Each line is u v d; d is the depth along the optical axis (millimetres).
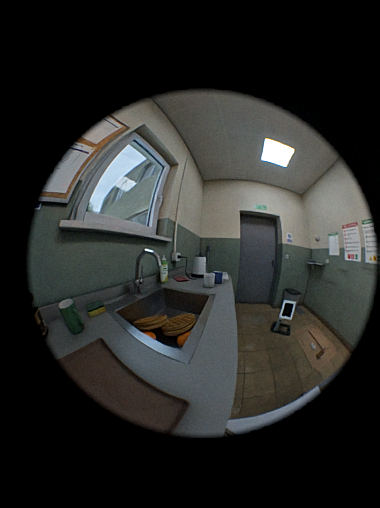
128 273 453
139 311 373
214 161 1061
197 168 1273
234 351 156
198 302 540
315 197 554
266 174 1050
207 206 1795
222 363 123
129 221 493
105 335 109
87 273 192
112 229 285
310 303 1006
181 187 877
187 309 562
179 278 838
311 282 1134
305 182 548
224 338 209
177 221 933
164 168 654
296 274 1386
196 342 194
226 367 110
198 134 392
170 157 559
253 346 758
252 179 1385
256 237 1828
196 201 1467
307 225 1153
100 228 219
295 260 1379
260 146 392
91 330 83
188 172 980
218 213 1753
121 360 68
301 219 1200
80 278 150
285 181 955
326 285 610
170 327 305
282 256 1476
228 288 646
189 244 1359
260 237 1802
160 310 542
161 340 300
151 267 659
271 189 1337
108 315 196
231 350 161
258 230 1798
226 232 1753
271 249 1752
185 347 173
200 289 619
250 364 493
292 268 1415
